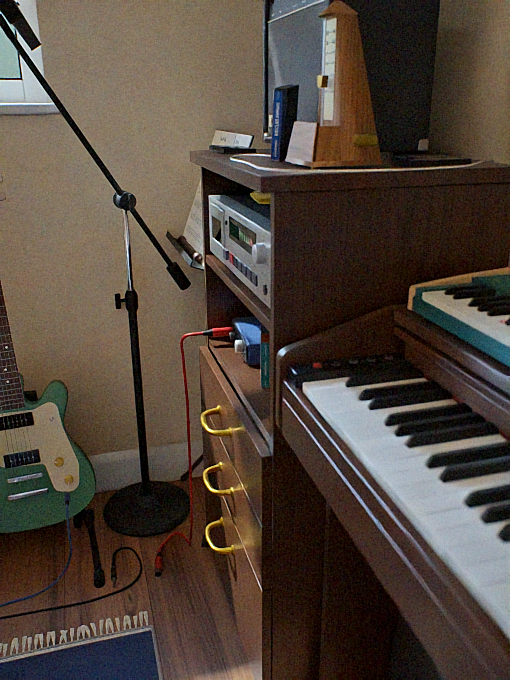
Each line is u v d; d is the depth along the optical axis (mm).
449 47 1092
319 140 868
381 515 609
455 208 914
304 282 887
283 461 980
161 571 1560
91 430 1832
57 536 1698
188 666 1302
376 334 898
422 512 579
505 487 595
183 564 1592
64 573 1563
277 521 1017
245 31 1582
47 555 1626
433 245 924
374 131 887
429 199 897
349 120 875
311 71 1026
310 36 1016
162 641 1364
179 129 1617
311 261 879
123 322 1749
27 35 1265
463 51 1056
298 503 1016
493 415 695
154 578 1545
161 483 1888
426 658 983
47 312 1682
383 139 1011
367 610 1080
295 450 854
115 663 1306
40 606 1461
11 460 1513
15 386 1487
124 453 1879
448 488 614
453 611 497
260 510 1010
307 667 1148
